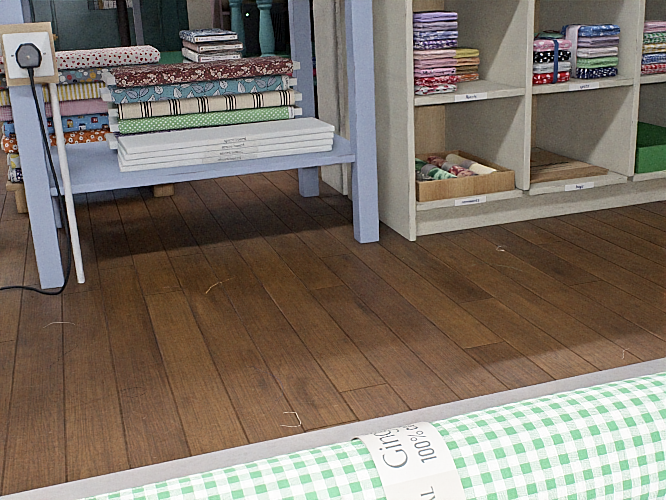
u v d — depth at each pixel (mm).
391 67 1962
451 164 2159
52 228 1764
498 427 496
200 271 1862
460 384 1293
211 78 2104
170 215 2332
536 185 2108
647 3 2446
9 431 1217
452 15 1906
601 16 2167
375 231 2006
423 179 2035
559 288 1664
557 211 2148
